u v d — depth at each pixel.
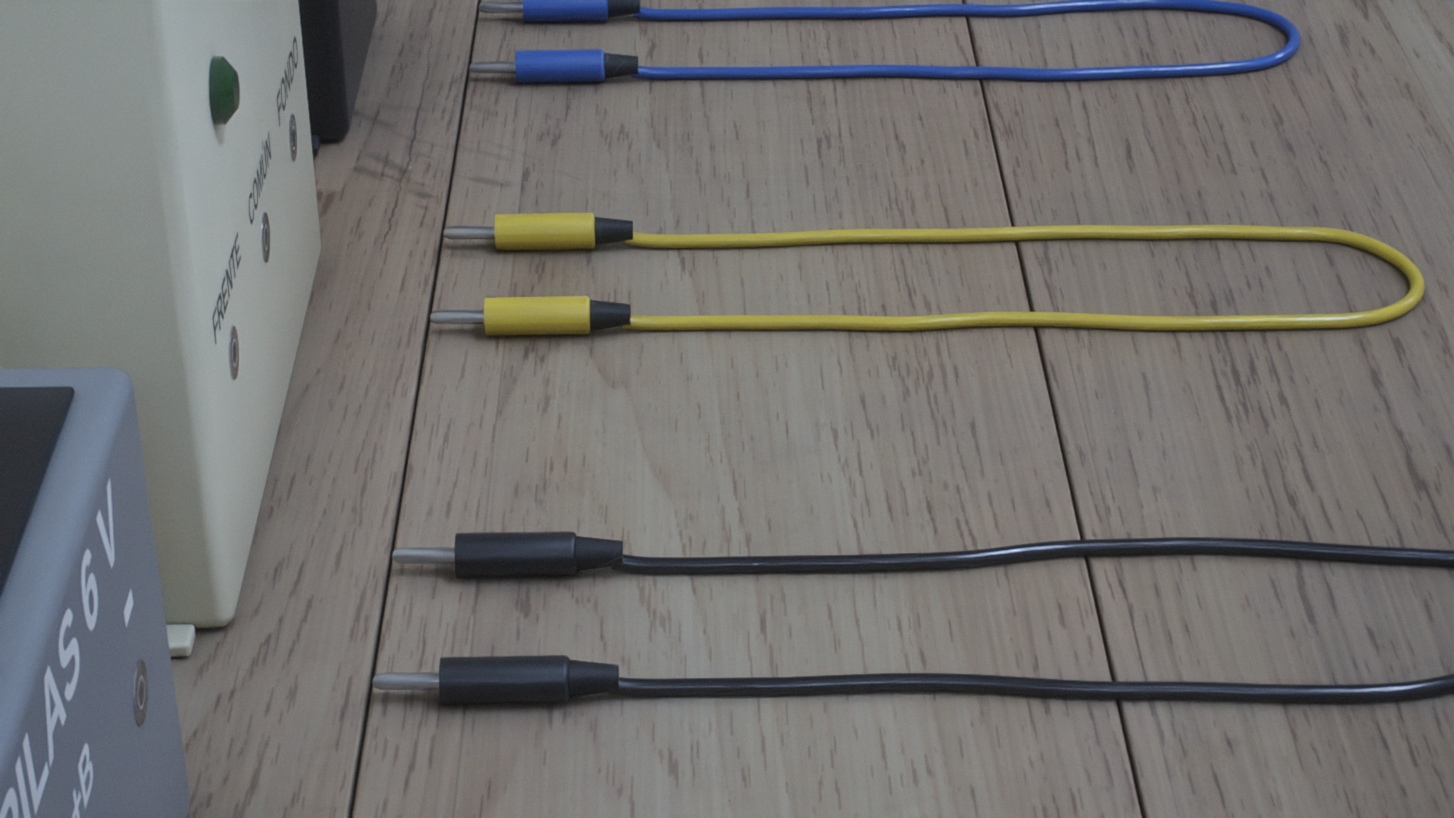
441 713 0.558
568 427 0.652
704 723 0.555
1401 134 0.785
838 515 0.619
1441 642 0.577
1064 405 0.659
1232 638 0.579
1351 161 0.770
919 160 0.772
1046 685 0.560
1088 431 0.649
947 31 0.848
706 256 0.724
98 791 0.449
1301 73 0.821
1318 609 0.587
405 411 0.659
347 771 0.543
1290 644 0.577
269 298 0.633
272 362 0.636
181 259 0.535
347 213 0.747
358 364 0.678
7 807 0.389
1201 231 0.729
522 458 0.640
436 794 0.536
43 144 0.521
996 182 0.760
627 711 0.558
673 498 0.626
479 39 0.845
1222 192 0.754
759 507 0.622
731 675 0.569
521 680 0.555
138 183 0.526
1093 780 0.539
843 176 0.764
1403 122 0.791
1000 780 0.539
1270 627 0.582
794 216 0.744
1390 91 0.809
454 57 0.834
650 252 0.726
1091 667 0.570
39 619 0.417
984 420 0.654
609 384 0.669
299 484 0.631
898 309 0.700
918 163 0.771
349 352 0.683
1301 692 0.558
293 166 0.673
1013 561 0.602
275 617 0.587
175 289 0.538
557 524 0.617
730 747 0.548
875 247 0.728
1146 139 0.783
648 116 0.798
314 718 0.557
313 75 0.770
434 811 0.532
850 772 0.541
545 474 0.634
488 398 0.663
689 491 0.628
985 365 0.676
